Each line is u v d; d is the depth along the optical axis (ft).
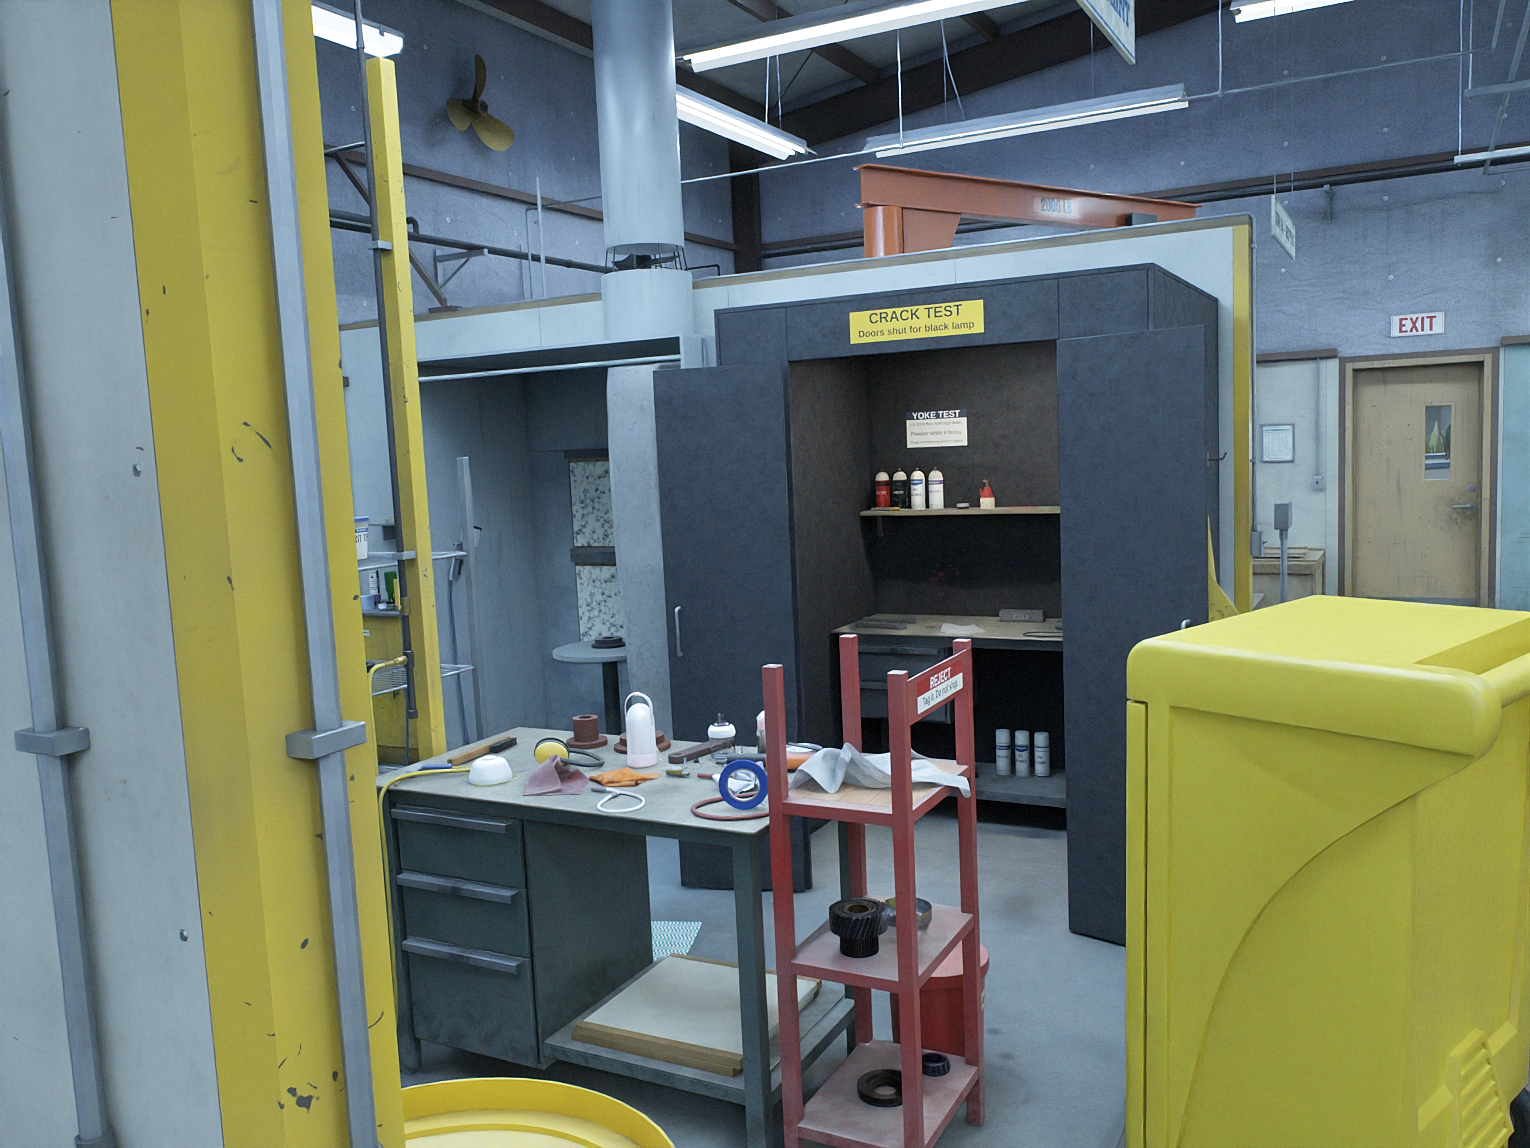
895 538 19.681
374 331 24.501
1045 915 14.573
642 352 18.925
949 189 21.642
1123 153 33.934
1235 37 32.258
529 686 21.810
